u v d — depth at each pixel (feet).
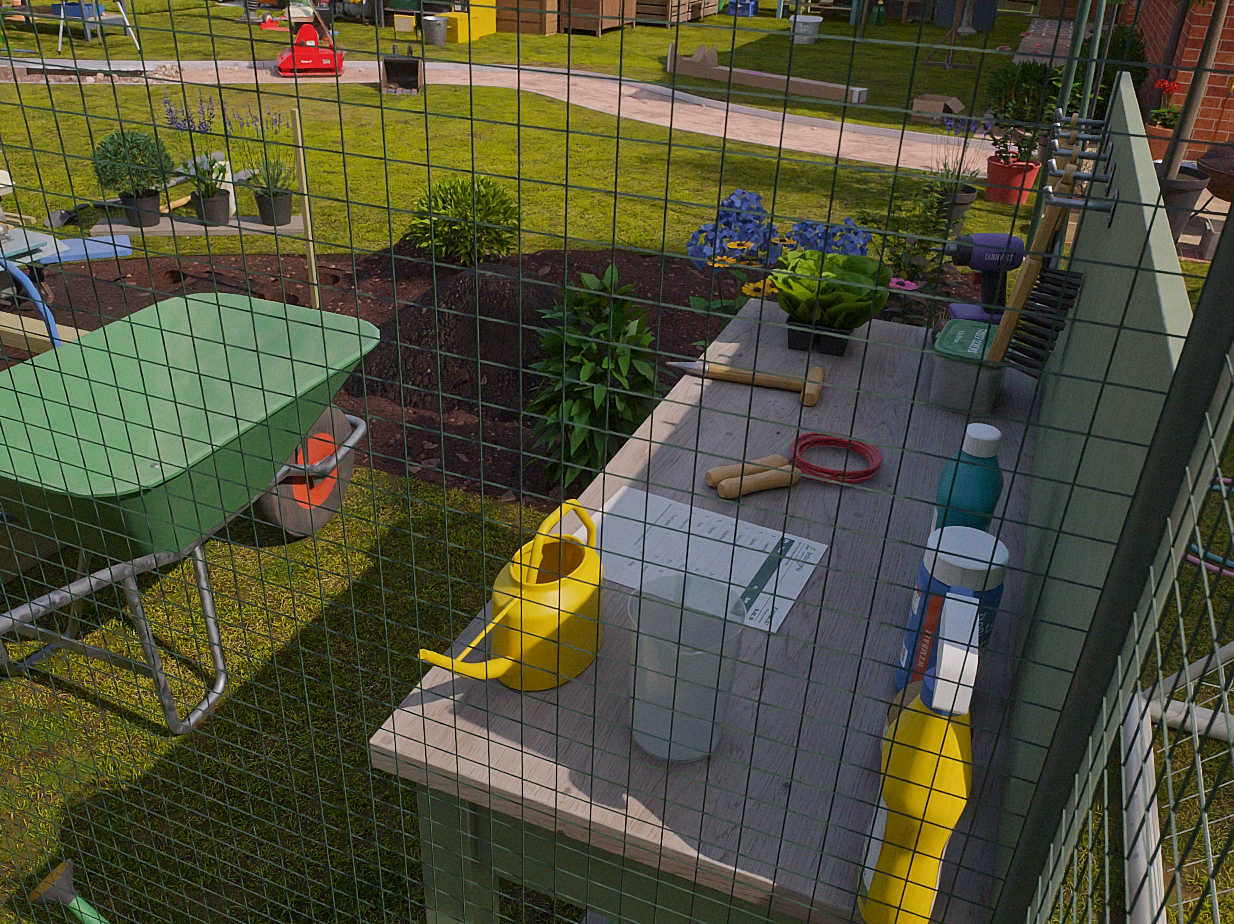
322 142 22.744
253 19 39.562
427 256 14.714
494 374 11.601
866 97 30.092
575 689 3.537
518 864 3.506
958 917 2.803
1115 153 4.487
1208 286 1.278
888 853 2.634
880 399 5.686
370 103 26.773
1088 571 2.459
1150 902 1.038
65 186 18.867
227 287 14.728
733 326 6.554
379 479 10.172
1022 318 4.792
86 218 17.238
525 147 23.172
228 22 39.912
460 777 3.194
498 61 33.977
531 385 11.470
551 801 3.101
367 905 5.925
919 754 2.485
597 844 3.090
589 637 3.578
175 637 7.923
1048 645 2.880
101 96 26.236
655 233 17.763
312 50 30.841
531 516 9.665
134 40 32.204
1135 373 2.445
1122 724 1.375
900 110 1.327
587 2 40.014
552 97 28.763
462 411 11.360
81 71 30.971
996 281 6.106
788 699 3.536
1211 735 7.378
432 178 20.465
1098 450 2.784
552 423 9.528
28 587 8.427
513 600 3.366
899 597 4.079
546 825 3.141
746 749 3.321
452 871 3.601
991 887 2.893
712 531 4.437
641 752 3.291
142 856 6.185
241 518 9.407
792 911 2.900
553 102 28.110
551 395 9.353
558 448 9.800
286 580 8.661
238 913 5.879
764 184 20.990
